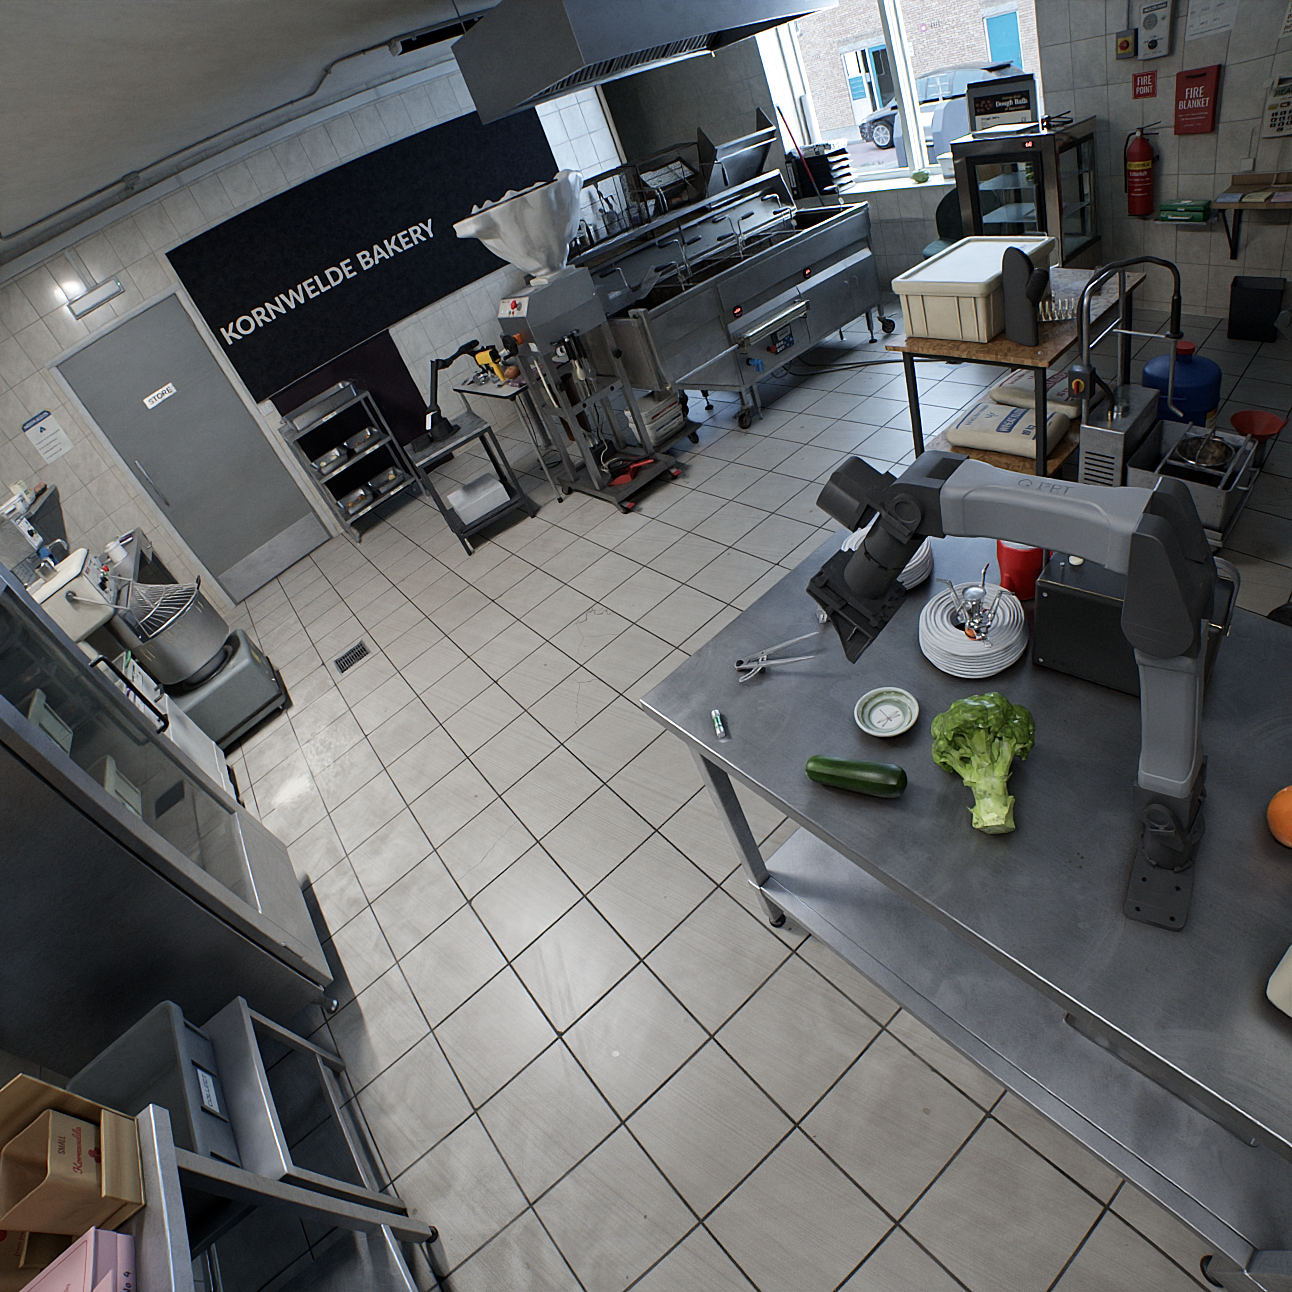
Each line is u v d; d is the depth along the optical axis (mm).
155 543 4272
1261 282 2942
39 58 1663
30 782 1207
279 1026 1641
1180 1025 582
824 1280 1126
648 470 3719
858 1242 1161
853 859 891
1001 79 3489
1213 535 1980
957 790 884
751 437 3912
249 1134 1252
